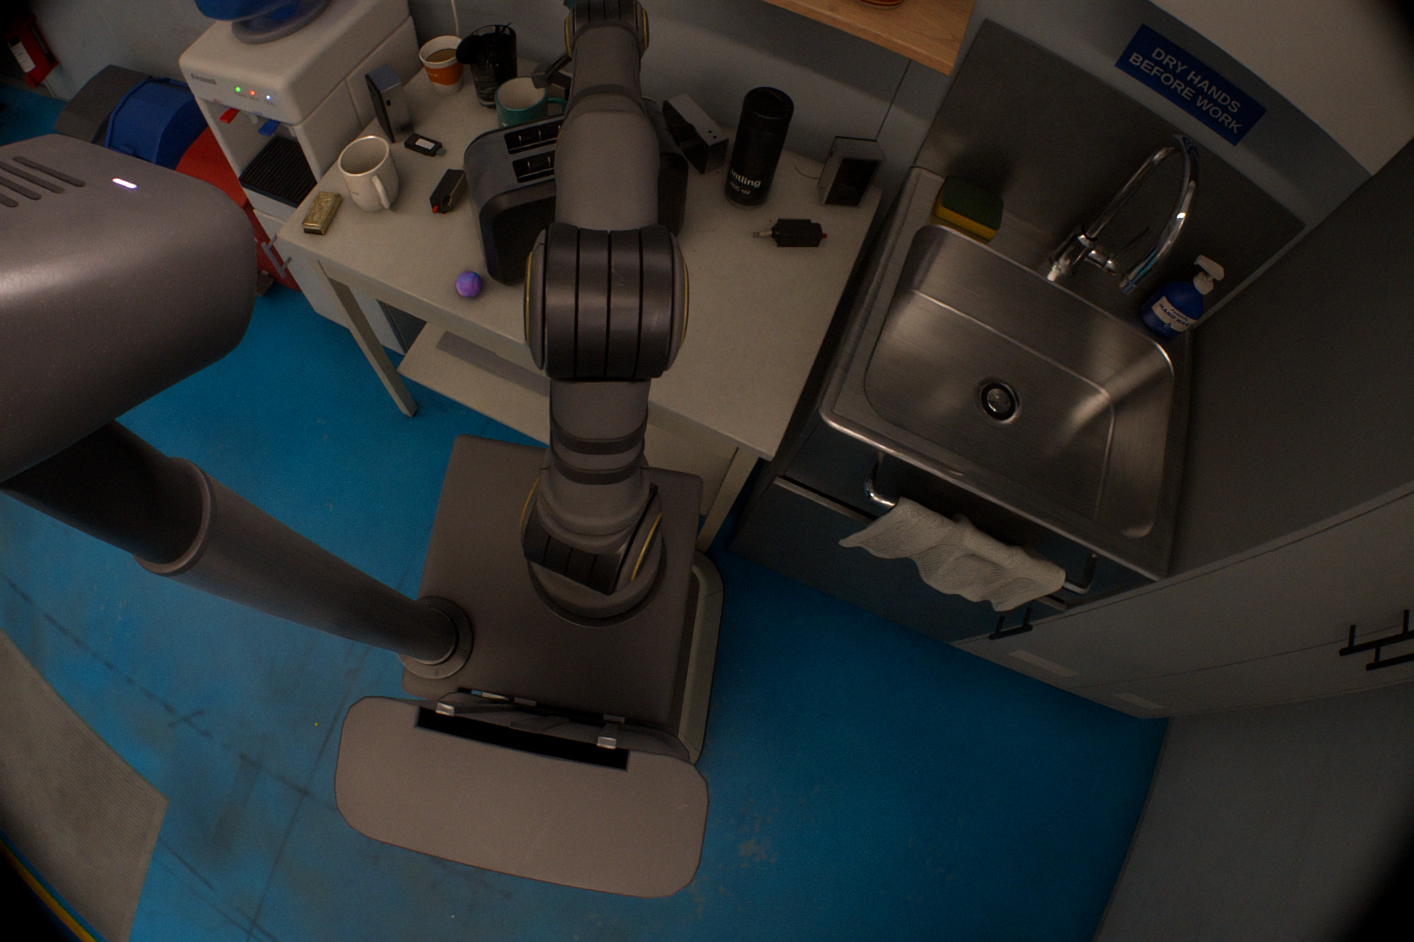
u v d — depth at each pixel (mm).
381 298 1065
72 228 111
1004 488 857
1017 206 1003
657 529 614
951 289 1090
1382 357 543
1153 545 856
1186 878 1203
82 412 120
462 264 969
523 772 358
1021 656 1453
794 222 1019
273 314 1715
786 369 969
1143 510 910
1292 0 406
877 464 901
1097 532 852
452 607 731
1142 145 792
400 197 999
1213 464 851
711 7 914
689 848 354
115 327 121
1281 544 661
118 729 1272
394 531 1569
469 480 788
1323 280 688
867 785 1494
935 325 1108
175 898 1145
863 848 1440
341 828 1310
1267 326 807
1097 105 778
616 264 376
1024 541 956
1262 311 829
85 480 176
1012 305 1059
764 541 1388
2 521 1375
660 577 776
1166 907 1204
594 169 399
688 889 1370
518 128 845
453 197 980
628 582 612
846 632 1615
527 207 824
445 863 1322
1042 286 999
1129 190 811
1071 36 716
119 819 1183
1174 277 955
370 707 358
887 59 883
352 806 336
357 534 1553
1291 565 684
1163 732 1598
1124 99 748
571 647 740
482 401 1476
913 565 1173
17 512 1396
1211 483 841
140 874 1141
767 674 1563
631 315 379
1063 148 868
